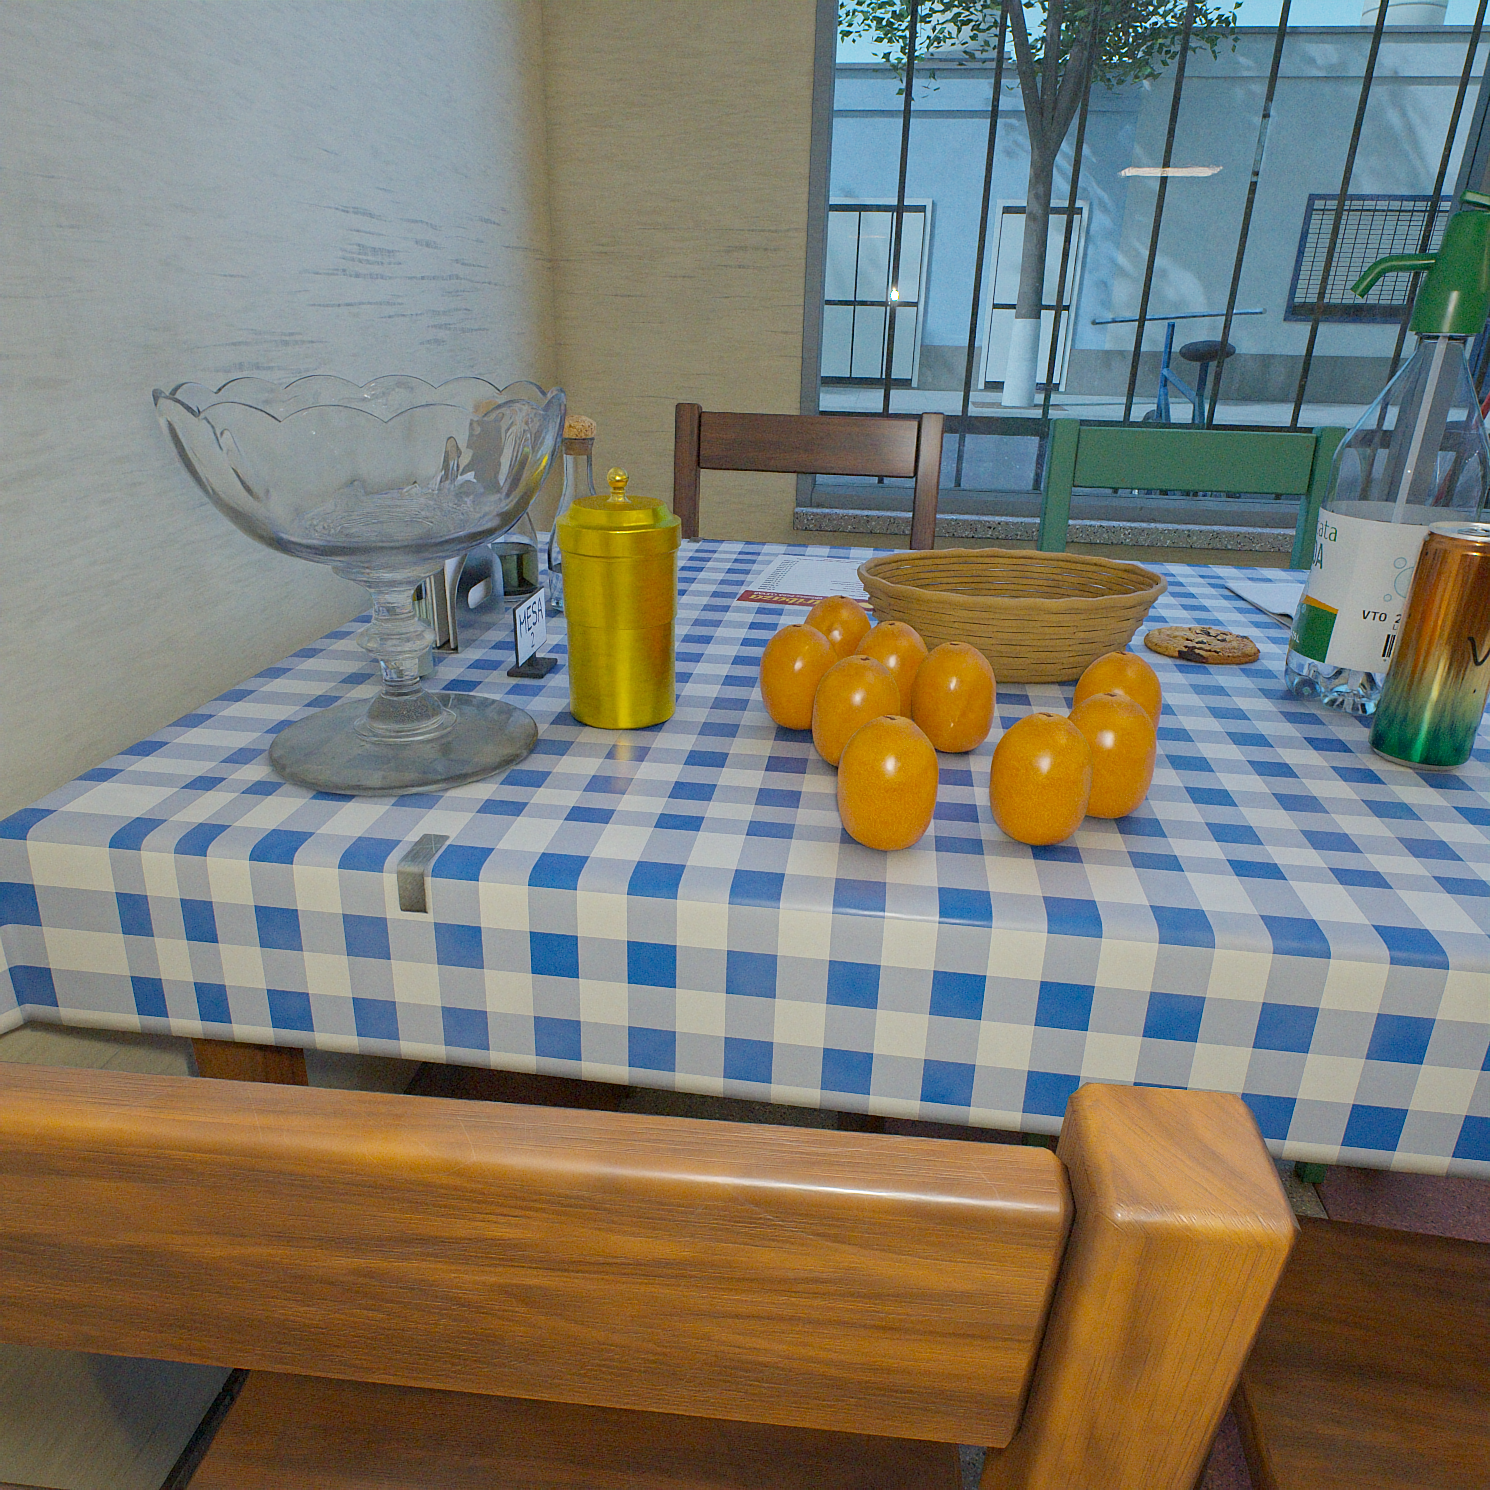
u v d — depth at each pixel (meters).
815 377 1.695
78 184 0.697
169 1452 0.893
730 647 0.877
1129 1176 0.184
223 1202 0.210
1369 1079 0.499
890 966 0.514
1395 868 0.550
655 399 1.744
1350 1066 0.498
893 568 0.887
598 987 0.541
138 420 0.769
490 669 0.813
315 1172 0.202
